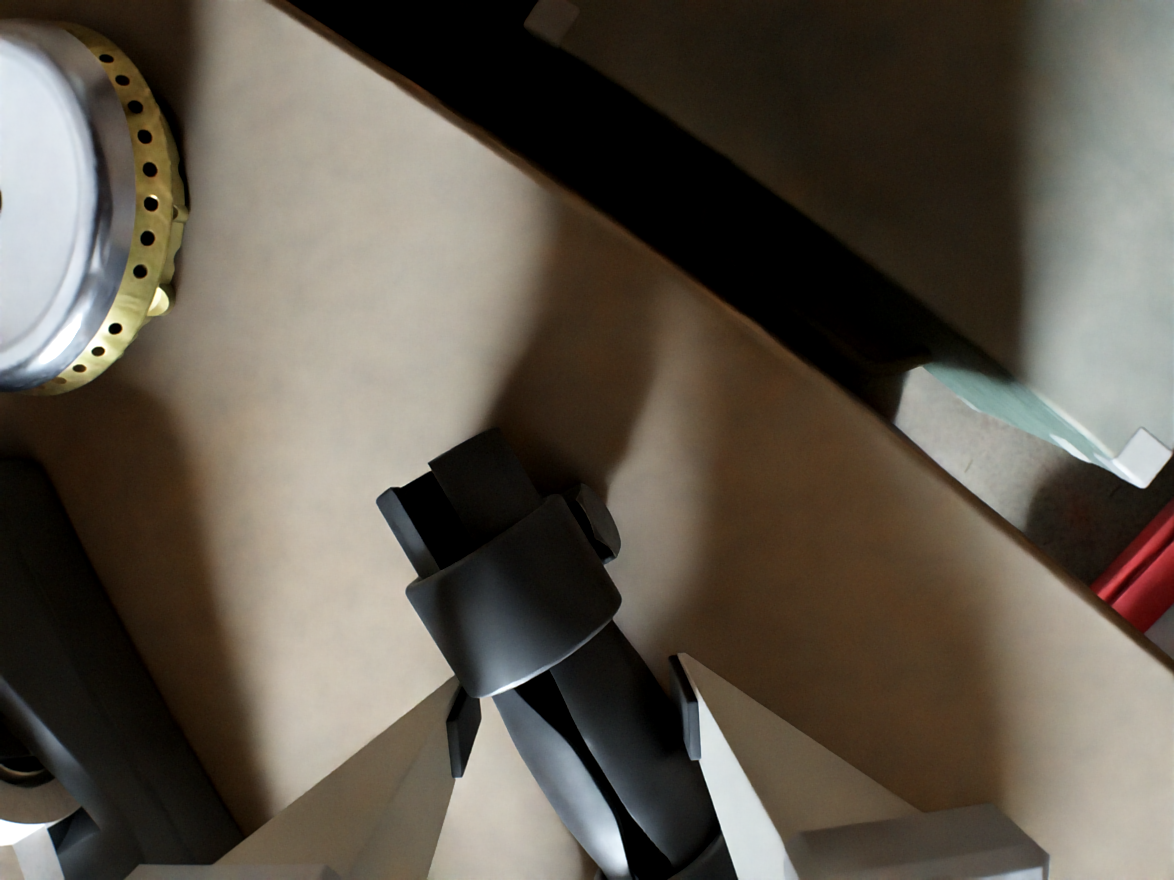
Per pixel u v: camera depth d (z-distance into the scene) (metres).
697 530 0.197
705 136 0.519
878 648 0.192
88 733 0.208
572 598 0.151
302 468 0.216
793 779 0.099
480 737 0.219
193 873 0.075
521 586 0.147
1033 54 0.466
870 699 0.195
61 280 0.184
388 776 0.112
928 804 0.196
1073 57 0.461
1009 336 0.500
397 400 0.207
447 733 0.146
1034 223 0.485
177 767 0.230
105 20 0.207
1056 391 0.499
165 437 0.224
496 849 0.224
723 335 0.187
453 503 0.150
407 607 0.216
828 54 0.493
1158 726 0.180
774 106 0.506
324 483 0.215
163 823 0.215
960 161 0.488
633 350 0.192
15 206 0.187
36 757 0.204
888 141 0.495
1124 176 0.467
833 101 0.498
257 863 0.084
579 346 0.195
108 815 0.208
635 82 0.521
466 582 0.147
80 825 0.224
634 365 0.193
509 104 1.070
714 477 0.194
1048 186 0.479
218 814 0.236
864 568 0.190
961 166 0.488
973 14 0.469
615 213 1.067
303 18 0.196
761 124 0.510
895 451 0.184
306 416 0.213
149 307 0.202
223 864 0.084
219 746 0.239
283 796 0.237
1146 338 0.481
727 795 0.119
